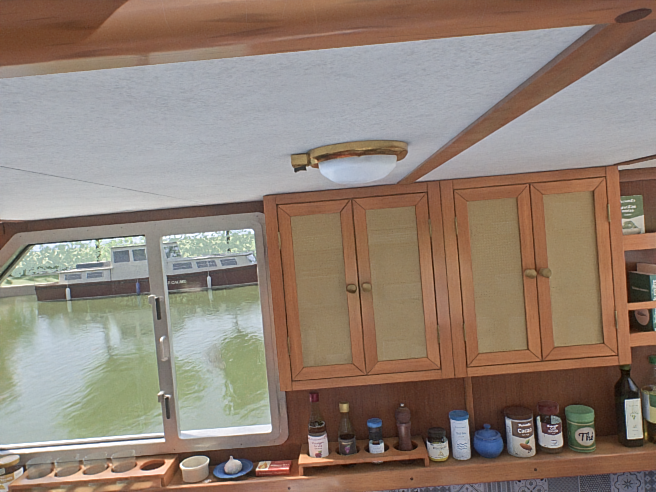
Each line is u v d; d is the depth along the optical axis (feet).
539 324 4.792
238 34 0.423
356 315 4.803
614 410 5.579
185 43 0.428
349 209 4.774
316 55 1.070
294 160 2.406
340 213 4.777
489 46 1.106
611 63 1.321
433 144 2.482
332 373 4.824
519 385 5.588
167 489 5.153
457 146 2.482
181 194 4.017
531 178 4.739
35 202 3.671
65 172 2.381
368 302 4.797
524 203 4.746
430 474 5.104
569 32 1.061
